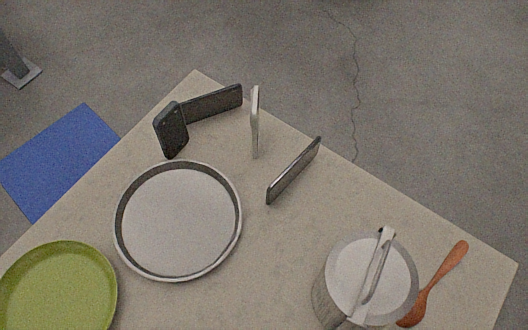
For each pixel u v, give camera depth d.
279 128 0.851
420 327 0.663
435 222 0.751
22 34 2.016
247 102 0.883
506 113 1.793
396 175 1.642
